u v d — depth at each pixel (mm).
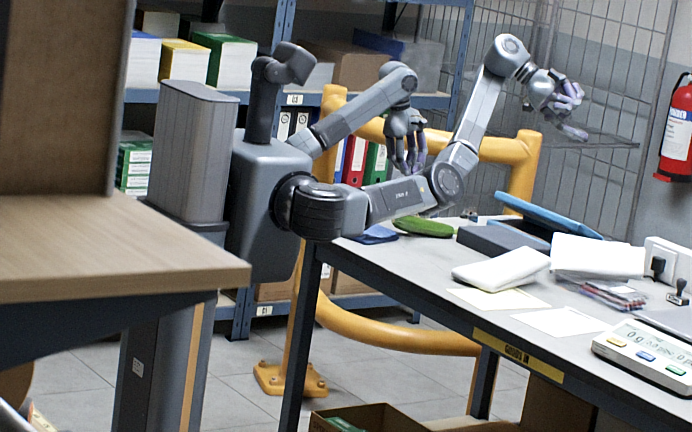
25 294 999
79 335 1065
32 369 1270
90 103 1219
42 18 1171
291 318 5035
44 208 1176
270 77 3172
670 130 5821
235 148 3154
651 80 6114
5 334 1028
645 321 3200
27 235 1095
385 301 5873
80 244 1093
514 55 3490
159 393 3163
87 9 1192
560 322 3351
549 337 3235
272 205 3132
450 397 5234
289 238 3188
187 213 3081
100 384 4858
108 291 1038
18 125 1185
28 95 1183
